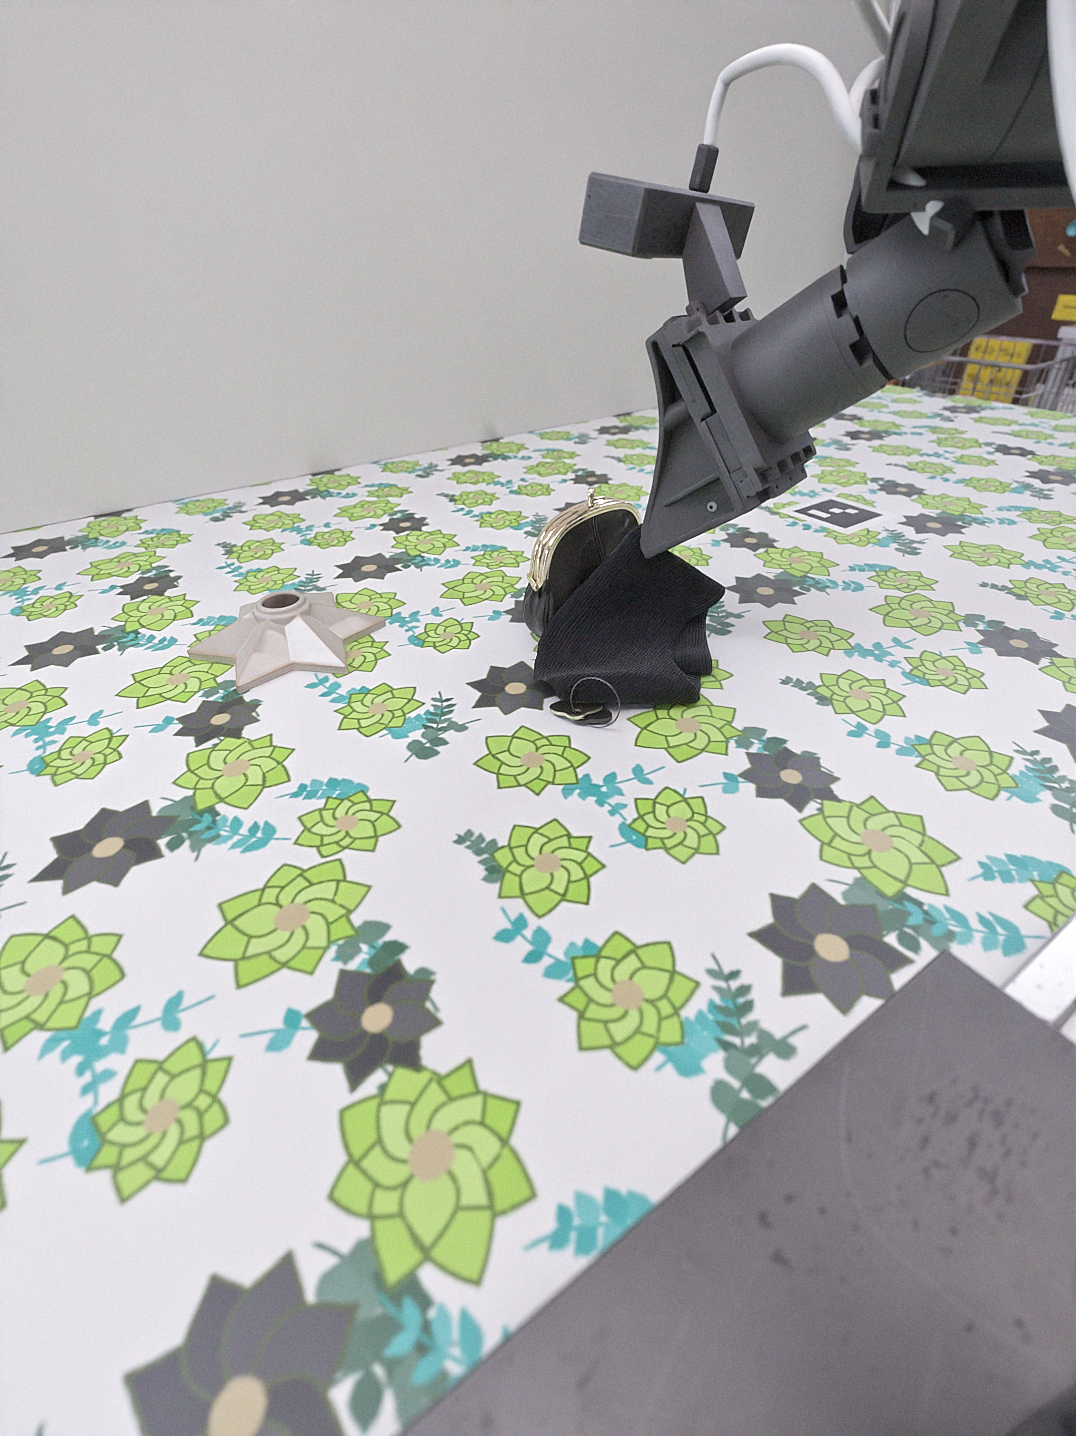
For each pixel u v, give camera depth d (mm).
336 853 309
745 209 357
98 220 589
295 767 359
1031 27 200
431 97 683
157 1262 188
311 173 657
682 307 968
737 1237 151
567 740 372
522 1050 233
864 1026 189
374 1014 245
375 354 767
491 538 614
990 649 439
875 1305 141
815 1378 132
